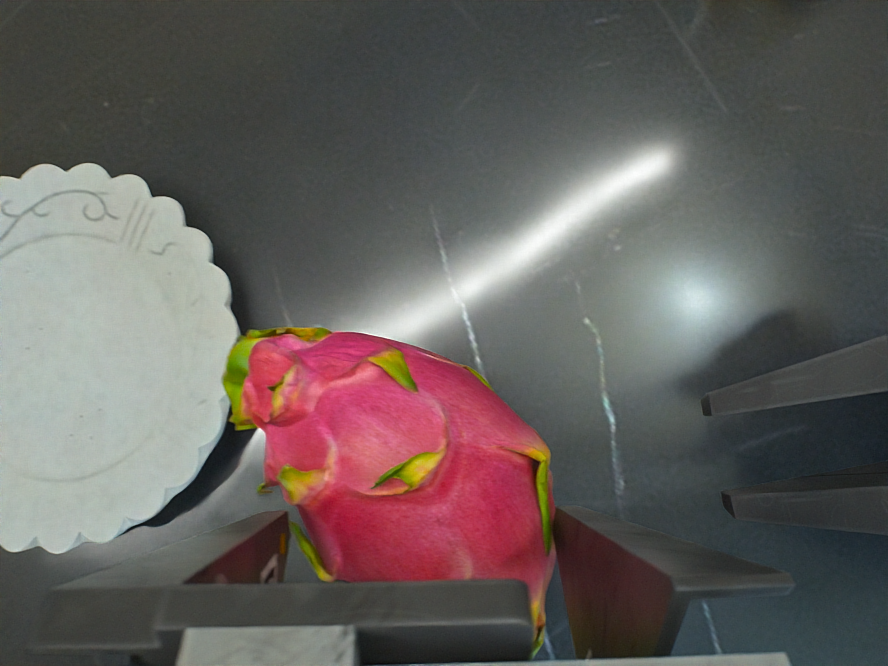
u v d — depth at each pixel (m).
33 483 0.282
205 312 0.282
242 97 0.314
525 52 0.310
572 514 0.187
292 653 0.096
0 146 0.317
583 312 0.296
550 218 0.301
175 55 0.318
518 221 0.301
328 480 0.195
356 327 0.300
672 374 0.291
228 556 0.139
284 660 0.095
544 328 0.296
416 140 0.308
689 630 0.279
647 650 0.123
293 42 0.316
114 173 0.313
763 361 0.290
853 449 0.284
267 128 0.312
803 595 0.278
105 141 0.315
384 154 0.308
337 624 0.100
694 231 0.297
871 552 0.279
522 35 0.311
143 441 0.283
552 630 0.282
